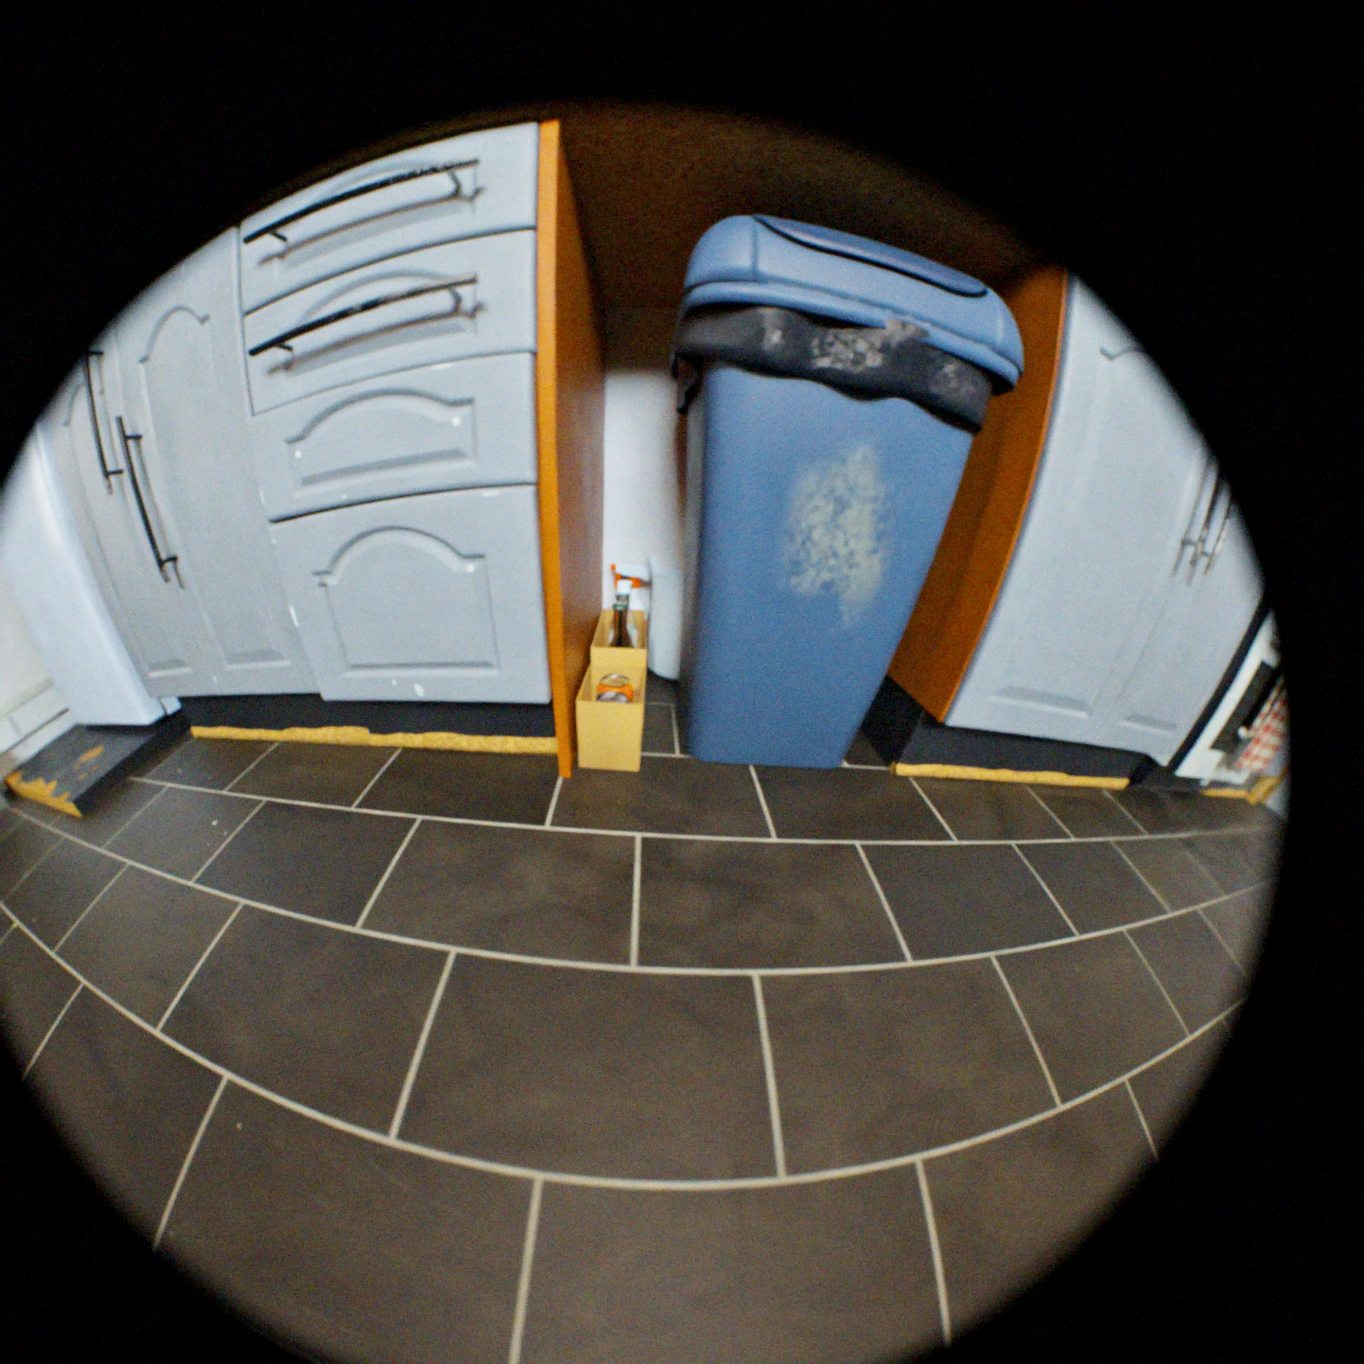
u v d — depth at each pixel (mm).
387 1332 117
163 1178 149
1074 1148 175
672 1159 246
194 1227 129
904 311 231
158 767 639
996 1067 265
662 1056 318
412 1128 251
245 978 332
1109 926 364
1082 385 210
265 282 209
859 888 469
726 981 378
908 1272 144
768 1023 339
